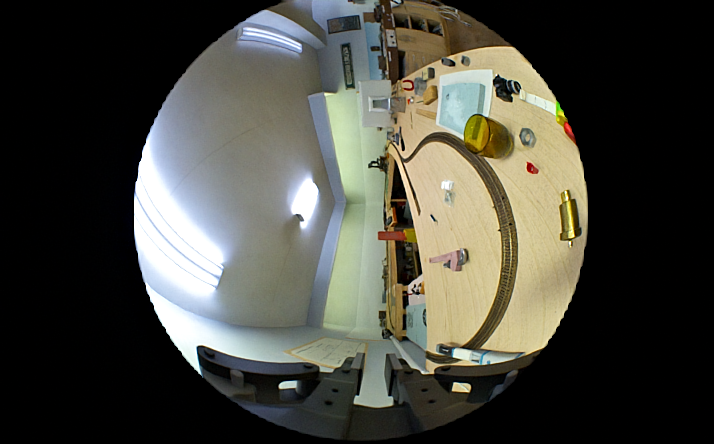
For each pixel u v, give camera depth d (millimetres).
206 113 257
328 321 2052
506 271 137
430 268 530
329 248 2295
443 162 417
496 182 177
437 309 389
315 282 1881
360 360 51
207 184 429
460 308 257
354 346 816
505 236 154
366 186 3630
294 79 977
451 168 367
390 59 1000
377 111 905
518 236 123
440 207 468
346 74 1557
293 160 1370
